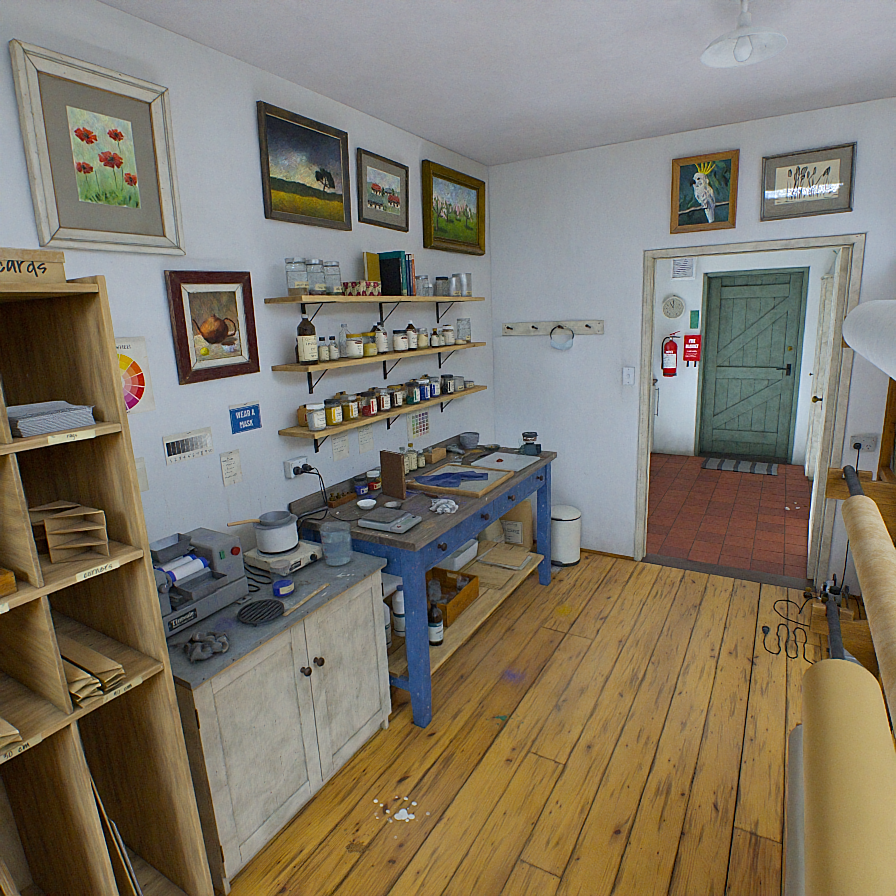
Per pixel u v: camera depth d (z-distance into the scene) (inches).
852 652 54.41
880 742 35.88
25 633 48.88
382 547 91.98
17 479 43.28
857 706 38.71
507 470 119.78
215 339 83.84
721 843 72.03
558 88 100.74
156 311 76.14
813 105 112.74
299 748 76.46
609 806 78.56
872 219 114.00
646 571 148.89
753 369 248.29
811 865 29.43
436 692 104.52
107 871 51.70
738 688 101.68
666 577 145.12
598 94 104.11
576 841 73.69
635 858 70.69
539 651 115.93
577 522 152.11
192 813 59.34
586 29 79.17
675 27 79.23
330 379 106.86
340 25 75.49
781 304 237.67
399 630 107.50
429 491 111.17
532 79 96.27
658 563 153.02
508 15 74.73
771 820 74.87
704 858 70.14
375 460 120.76
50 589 45.78
